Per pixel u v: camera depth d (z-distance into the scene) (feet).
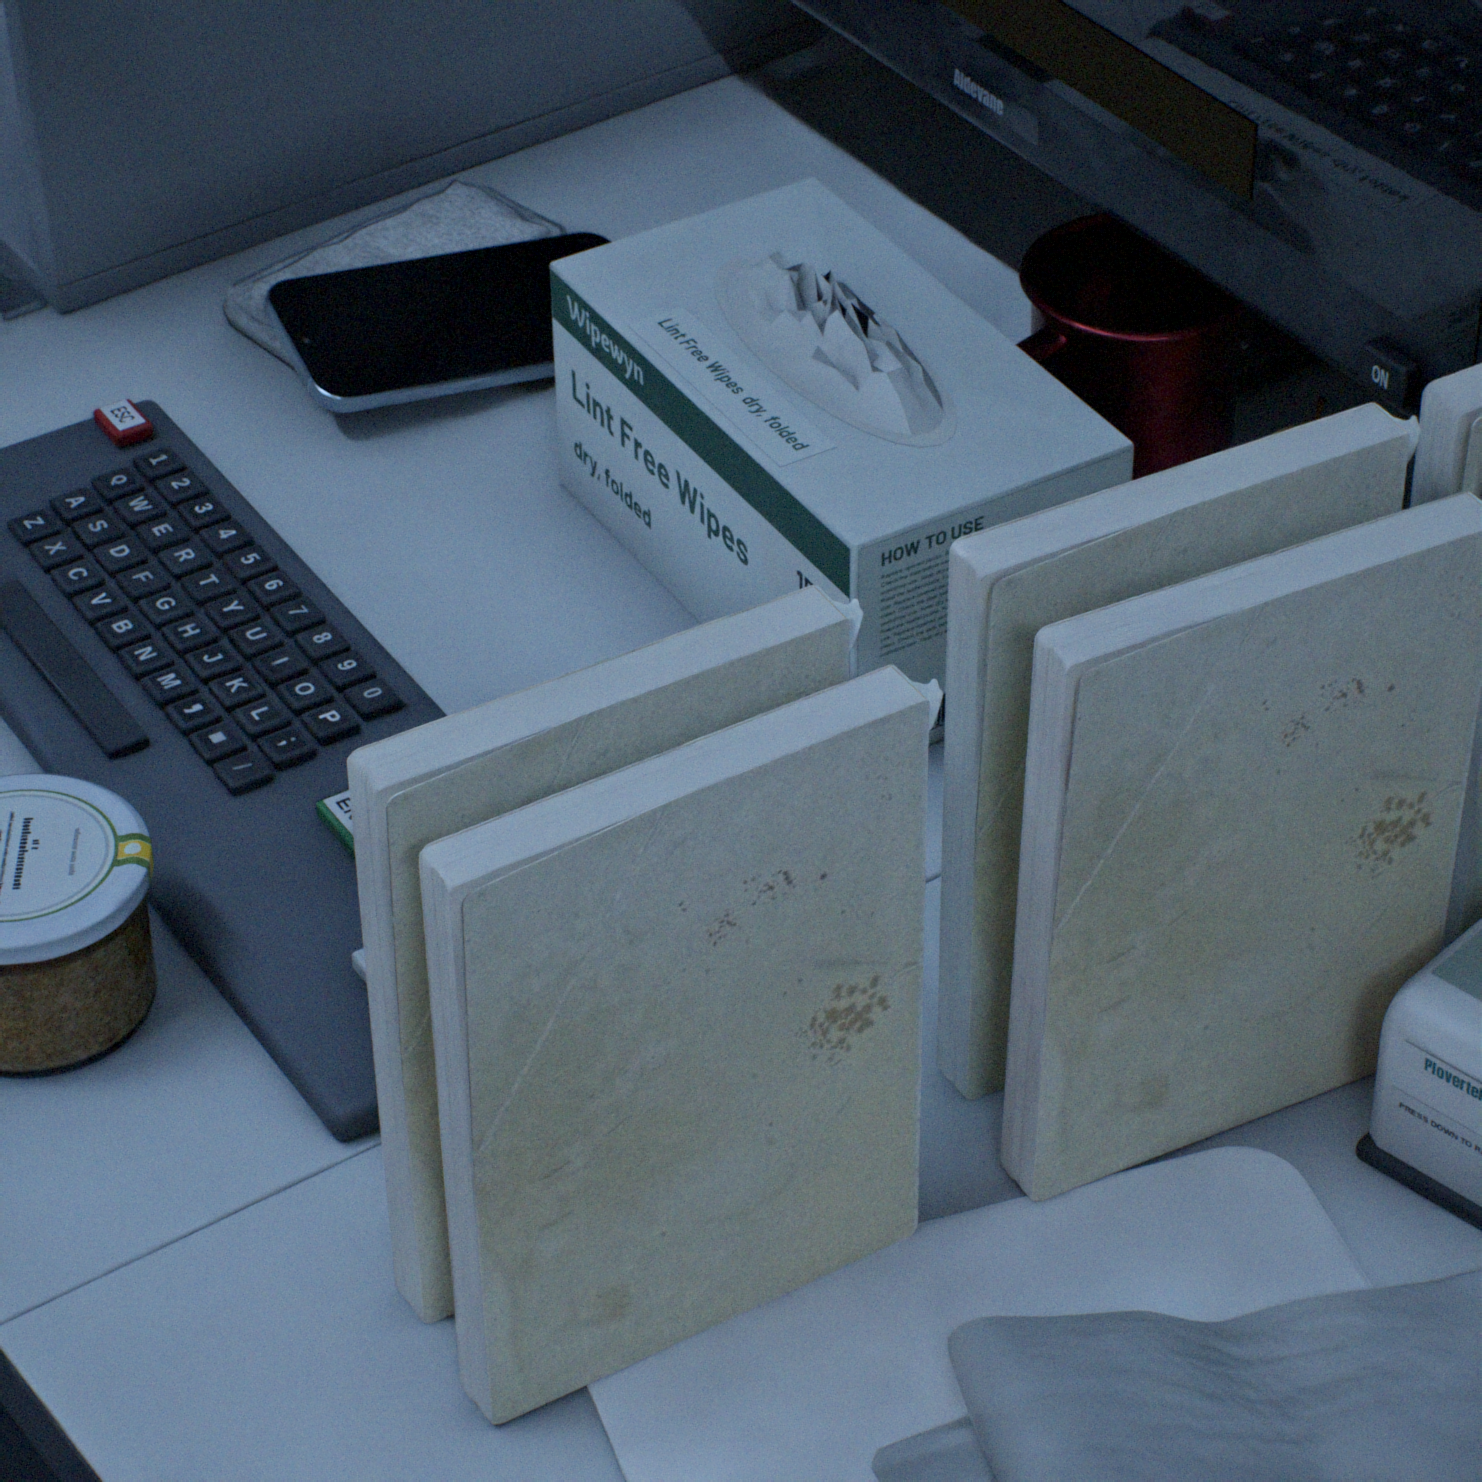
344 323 5.305
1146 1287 4.102
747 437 4.700
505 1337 3.900
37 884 4.278
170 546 5.009
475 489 5.191
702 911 3.721
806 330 4.782
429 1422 3.981
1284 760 3.986
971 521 4.611
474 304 5.380
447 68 5.675
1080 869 3.927
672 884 3.680
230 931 4.472
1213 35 4.521
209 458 5.249
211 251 5.600
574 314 4.978
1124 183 4.773
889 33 5.067
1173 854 3.984
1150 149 4.698
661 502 4.942
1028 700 4.010
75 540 5.035
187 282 5.573
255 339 5.428
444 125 5.725
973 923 4.163
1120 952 4.029
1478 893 4.423
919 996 3.955
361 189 5.697
